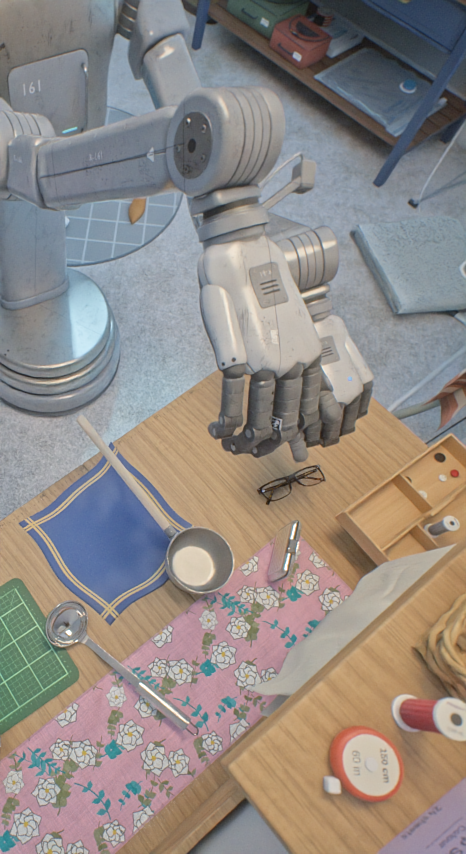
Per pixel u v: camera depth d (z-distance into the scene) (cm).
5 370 185.0
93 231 235.8
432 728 33.4
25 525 92.7
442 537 85.0
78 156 55.7
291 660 64.0
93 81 102.8
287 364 45.3
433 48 243.5
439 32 194.0
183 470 96.5
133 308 221.0
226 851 67.3
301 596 88.1
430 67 248.7
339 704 37.4
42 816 76.7
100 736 80.4
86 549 91.2
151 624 86.6
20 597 87.9
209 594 88.2
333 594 88.2
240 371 45.4
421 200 236.2
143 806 77.0
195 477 96.0
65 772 78.7
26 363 178.1
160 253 231.8
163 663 84.3
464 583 40.5
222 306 45.2
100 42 96.8
